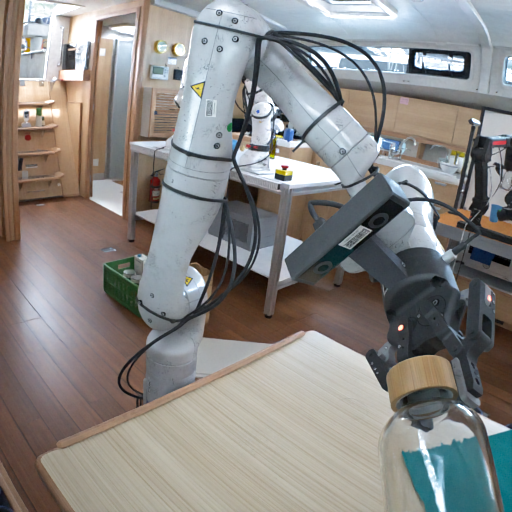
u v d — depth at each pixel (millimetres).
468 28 2426
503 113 2239
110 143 5159
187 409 640
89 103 4041
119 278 2337
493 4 1942
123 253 3114
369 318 2618
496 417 1765
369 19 2829
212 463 542
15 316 2090
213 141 555
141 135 3596
